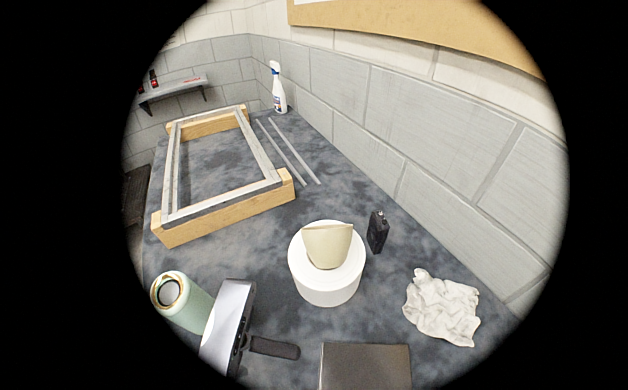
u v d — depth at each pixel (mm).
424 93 429
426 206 542
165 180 530
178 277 286
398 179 605
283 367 315
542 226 301
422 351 342
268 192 553
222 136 907
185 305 264
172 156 627
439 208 504
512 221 351
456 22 295
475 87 332
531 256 332
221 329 222
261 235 525
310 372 312
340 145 842
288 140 897
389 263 483
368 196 653
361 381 298
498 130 326
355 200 637
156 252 456
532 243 325
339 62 650
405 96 476
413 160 527
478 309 399
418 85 434
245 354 323
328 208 607
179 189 634
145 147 1575
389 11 395
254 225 547
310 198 635
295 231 540
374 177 708
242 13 1435
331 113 814
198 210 459
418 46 396
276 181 549
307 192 654
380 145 620
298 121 1048
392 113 532
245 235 522
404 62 442
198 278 423
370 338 361
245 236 519
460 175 424
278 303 402
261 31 1236
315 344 349
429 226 557
